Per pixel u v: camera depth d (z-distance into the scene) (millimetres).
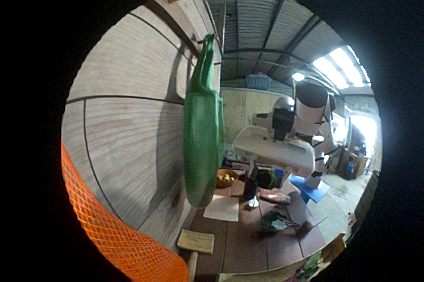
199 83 202
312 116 187
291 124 149
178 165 268
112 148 76
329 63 1682
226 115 4597
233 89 4210
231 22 1734
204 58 191
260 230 298
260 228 308
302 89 169
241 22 1701
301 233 217
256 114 263
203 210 414
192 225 323
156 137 171
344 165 1494
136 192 114
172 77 186
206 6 124
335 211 644
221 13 427
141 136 132
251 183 450
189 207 344
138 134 124
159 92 159
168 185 215
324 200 1040
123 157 95
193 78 206
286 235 239
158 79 144
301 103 197
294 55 3098
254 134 240
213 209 422
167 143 211
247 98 4253
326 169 1939
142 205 121
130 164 109
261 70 6670
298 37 1559
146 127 141
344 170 1462
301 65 3758
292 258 119
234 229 316
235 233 296
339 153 1707
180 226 253
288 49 2856
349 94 1993
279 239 231
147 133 145
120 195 80
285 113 151
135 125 116
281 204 425
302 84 166
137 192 116
